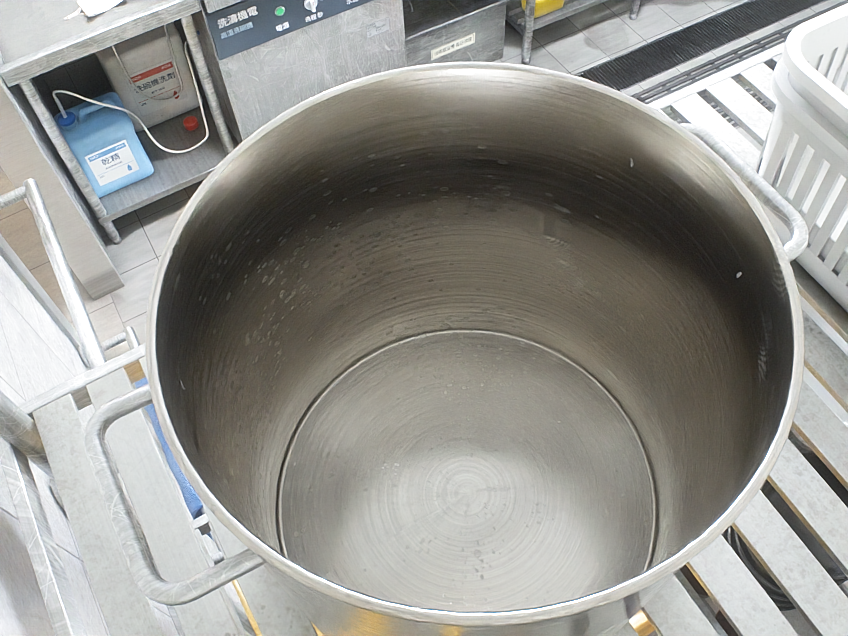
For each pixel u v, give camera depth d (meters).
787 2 3.494
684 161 0.384
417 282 0.564
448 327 0.625
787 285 0.329
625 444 0.576
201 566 0.539
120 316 2.681
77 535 0.551
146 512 0.559
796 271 0.656
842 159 0.545
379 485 0.563
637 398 0.558
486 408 0.593
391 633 0.306
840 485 0.744
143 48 2.665
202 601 0.526
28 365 0.937
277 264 0.454
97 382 0.614
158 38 2.681
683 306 0.446
